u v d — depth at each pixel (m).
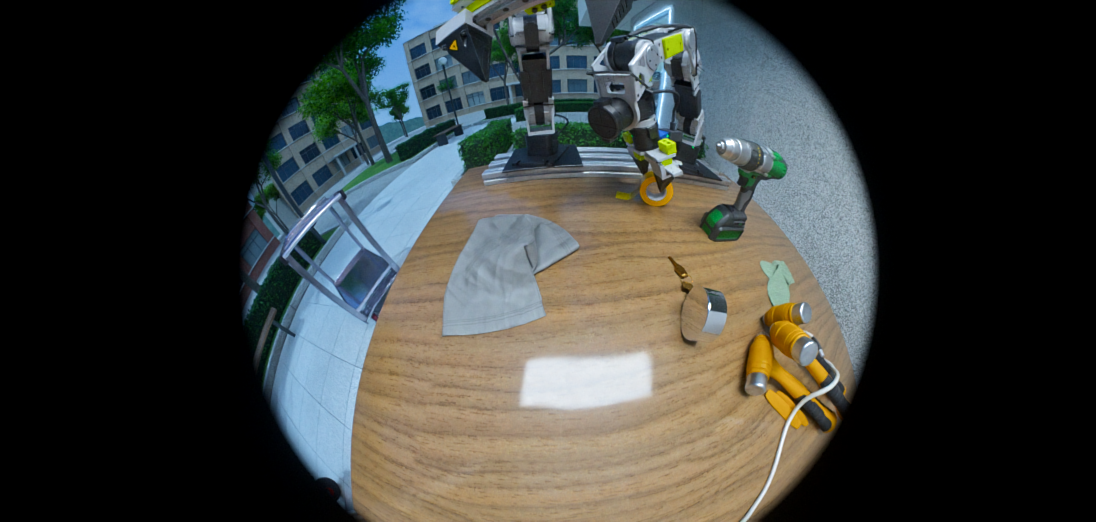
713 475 0.097
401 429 0.148
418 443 0.141
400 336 0.235
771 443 0.089
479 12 0.055
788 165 0.538
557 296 0.273
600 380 0.199
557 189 0.464
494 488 0.118
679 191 0.460
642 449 0.142
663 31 0.148
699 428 0.143
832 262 0.344
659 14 0.798
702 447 0.126
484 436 0.159
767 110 0.507
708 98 1.012
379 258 1.117
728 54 0.501
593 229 0.359
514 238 0.308
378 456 0.111
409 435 0.145
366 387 0.175
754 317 0.217
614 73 0.166
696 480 0.100
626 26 1.666
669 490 0.101
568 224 0.372
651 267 0.296
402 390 0.183
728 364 0.184
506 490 0.118
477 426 0.166
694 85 0.238
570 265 0.307
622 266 0.301
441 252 0.347
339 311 1.126
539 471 0.135
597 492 0.115
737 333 0.208
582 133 1.256
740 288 0.255
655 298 0.261
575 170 0.493
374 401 0.164
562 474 0.132
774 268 0.268
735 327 0.215
